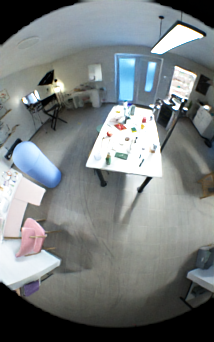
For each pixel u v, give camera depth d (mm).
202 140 2411
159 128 2589
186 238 1015
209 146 2217
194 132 2631
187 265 690
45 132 2637
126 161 1009
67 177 1716
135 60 1943
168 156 1992
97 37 814
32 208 1293
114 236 1162
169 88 2342
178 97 707
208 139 2421
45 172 1252
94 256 958
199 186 1543
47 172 1296
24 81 1313
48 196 1474
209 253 616
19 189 871
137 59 1890
